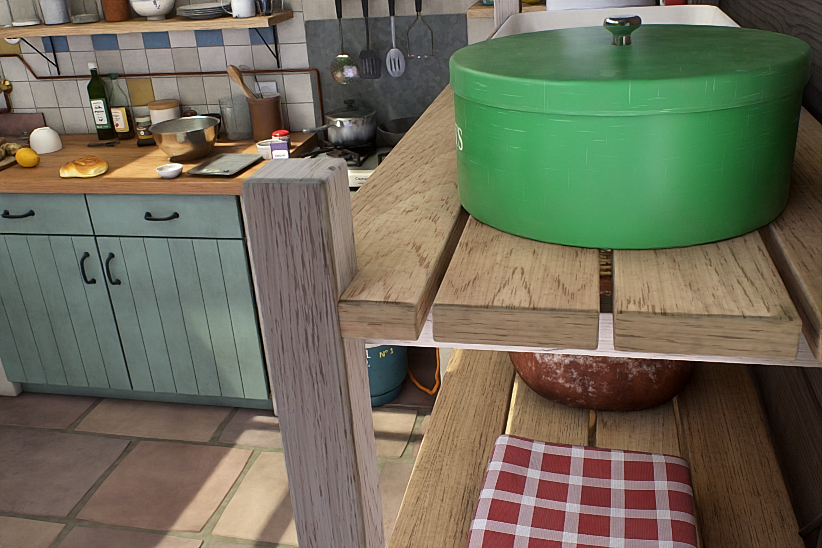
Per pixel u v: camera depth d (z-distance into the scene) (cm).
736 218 40.5
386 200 50.4
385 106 286.2
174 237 260.5
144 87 304.5
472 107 43.2
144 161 273.1
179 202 253.4
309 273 36.7
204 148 267.3
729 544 61.7
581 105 38.0
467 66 43.2
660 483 62.2
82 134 318.2
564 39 48.8
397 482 246.7
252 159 259.4
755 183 40.3
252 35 286.7
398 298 37.2
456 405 81.8
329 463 41.3
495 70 41.5
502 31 77.9
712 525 63.7
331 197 35.9
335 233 36.7
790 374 70.1
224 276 261.4
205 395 292.6
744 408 78.0
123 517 240.2
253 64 291.3
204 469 259.1
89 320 281.7
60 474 261.7
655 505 60.1
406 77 280.2
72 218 265.1
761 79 37.6
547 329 35.5
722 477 68.9
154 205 255.9
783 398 72.3
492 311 35.7
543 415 79.1
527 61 42.9
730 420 76.3
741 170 39.5
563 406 80.3
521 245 42.1
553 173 40.2
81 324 283.3
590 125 38.4
